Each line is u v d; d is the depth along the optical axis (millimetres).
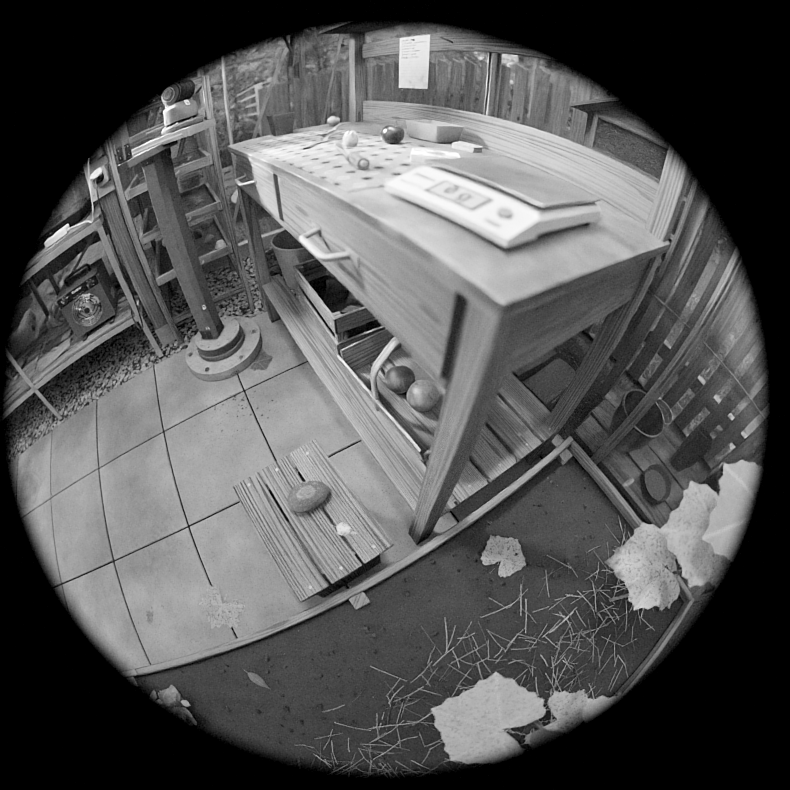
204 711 468
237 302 1622
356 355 999
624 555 464
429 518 723
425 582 740
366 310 975
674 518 359
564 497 860
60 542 799
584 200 321
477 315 300
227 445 1131
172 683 502
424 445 876
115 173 701
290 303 1254
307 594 609
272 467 784
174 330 1372
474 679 575
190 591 808
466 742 298
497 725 308
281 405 1238
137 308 1065
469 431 435
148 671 486
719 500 278
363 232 389
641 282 492
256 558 900
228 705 497
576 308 389
